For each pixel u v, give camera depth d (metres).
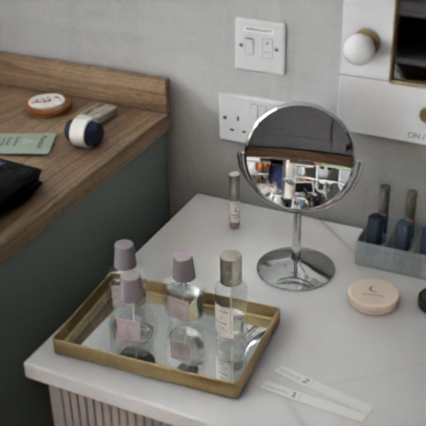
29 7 1.557
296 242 1.297
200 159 1.548
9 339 1.218
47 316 1.295
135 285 1.108
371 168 1.410
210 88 1.472
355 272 1.319
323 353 1.155
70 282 1.335
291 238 1.406
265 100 1.428
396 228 1.297
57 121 1.471
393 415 1.052
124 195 1.433
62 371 1.132
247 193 1.538
